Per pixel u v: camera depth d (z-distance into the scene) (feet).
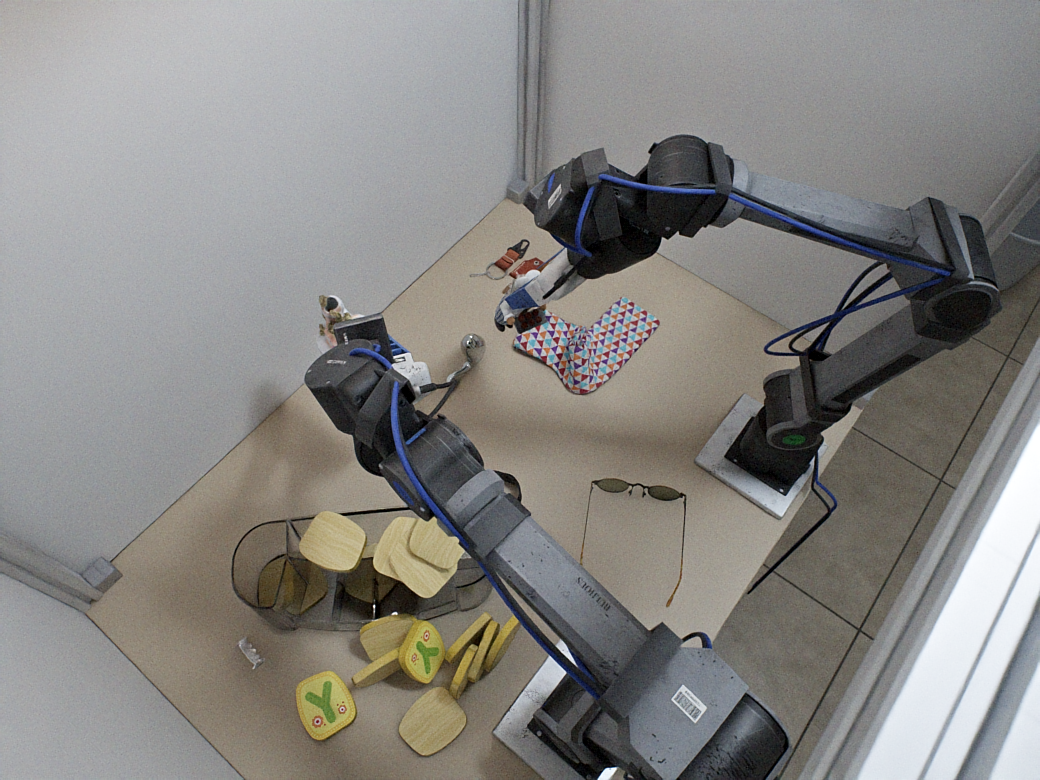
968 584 0.500
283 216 2.849
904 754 0.450
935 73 2.478
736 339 3.743
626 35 3.161
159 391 2.839
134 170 2.228
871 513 5.958
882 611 5.582
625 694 1.529
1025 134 2.432
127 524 3.130
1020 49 2.274
